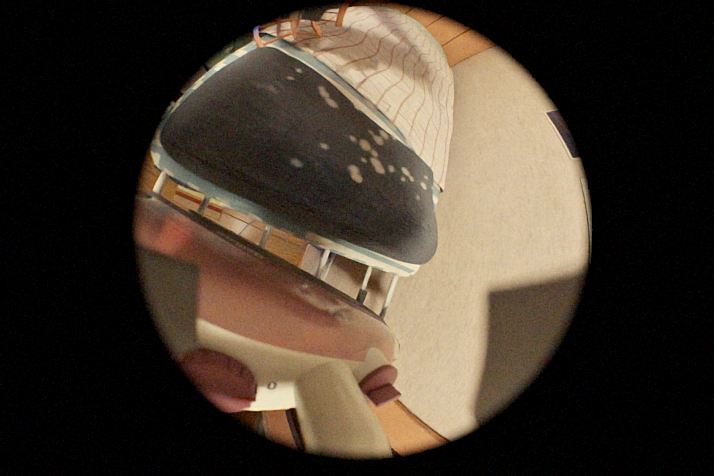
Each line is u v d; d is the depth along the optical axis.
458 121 0.315
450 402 0.109
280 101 0.060
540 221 0.123
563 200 0.098
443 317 0.186
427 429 0.095
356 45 0.130
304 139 0.066
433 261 0.243
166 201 0.052
